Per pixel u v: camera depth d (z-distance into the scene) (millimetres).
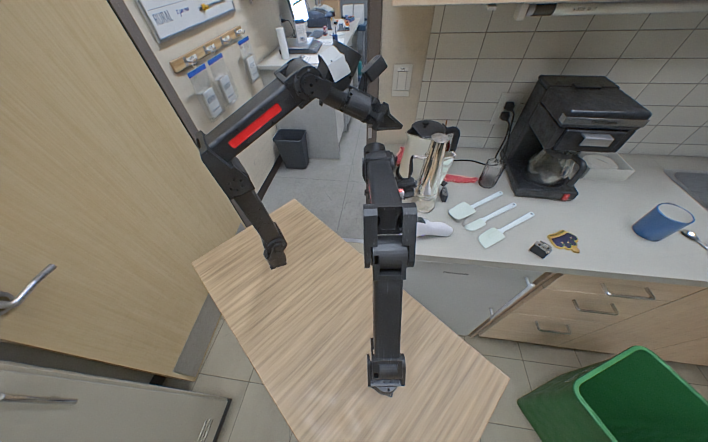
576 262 702
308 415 534
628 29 732
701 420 823
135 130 964
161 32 1150
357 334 640
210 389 1302
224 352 1419
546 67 833
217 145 442
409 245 383
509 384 1264
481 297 982
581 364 1309
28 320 665
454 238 775
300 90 451
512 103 917
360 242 1895
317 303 699
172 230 1154
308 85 445
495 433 1142
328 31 2663
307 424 524
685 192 866
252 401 1260
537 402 1056
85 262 798
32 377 479
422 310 674
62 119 733
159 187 1079
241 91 1827
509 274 821
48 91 700
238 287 742
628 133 663
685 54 758
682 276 661
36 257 679
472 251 740
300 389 566
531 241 756
